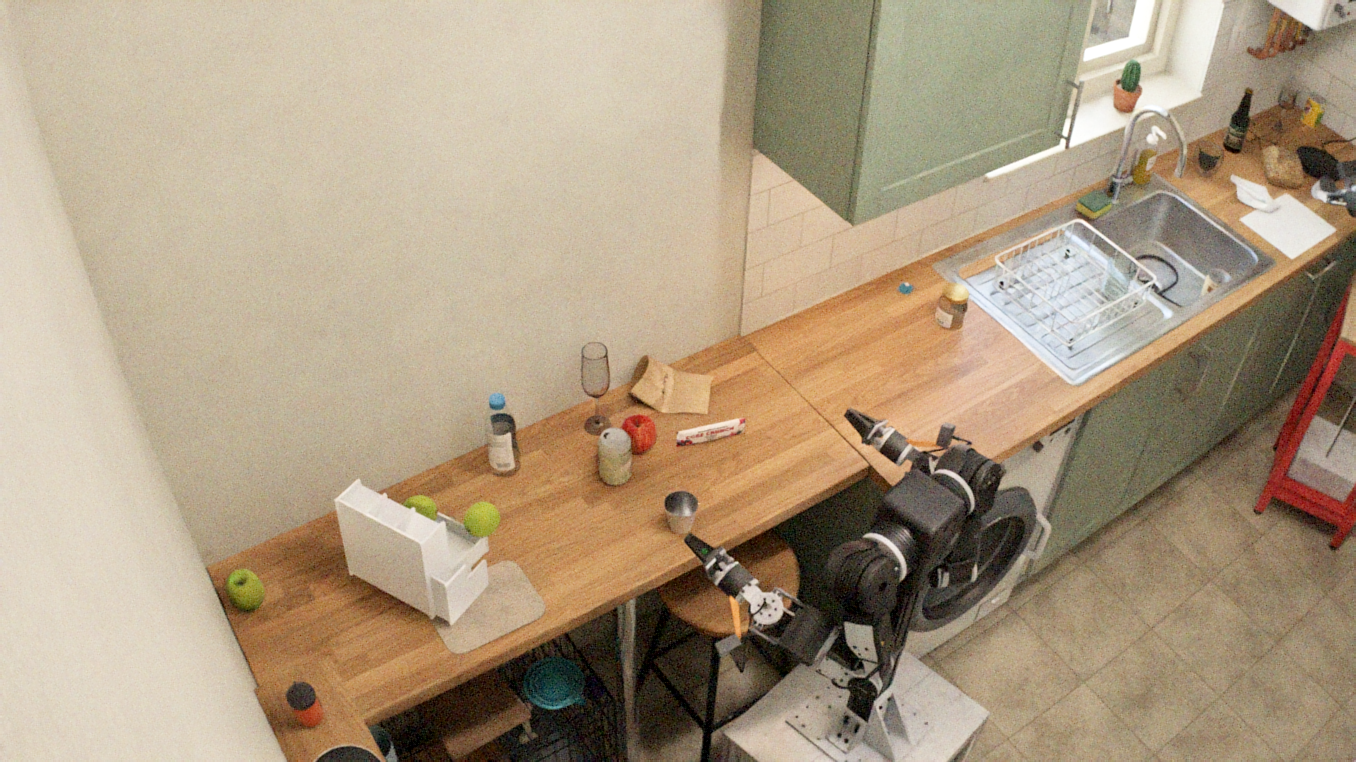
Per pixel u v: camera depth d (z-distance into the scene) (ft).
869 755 7.883
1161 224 10.796
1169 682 10.068
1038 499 9.541
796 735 8.034
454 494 7.698
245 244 5.959
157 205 5.483
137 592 1.718
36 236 2.407
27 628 0.727
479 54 6.117
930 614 9.408
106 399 3.146
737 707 9.917
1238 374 10.704
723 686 10.070
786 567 8.367
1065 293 9.427
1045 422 8.329
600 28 6.472
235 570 6.887
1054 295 9.388
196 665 2.315
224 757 1.899
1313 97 11.674
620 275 7.814
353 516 6.734
